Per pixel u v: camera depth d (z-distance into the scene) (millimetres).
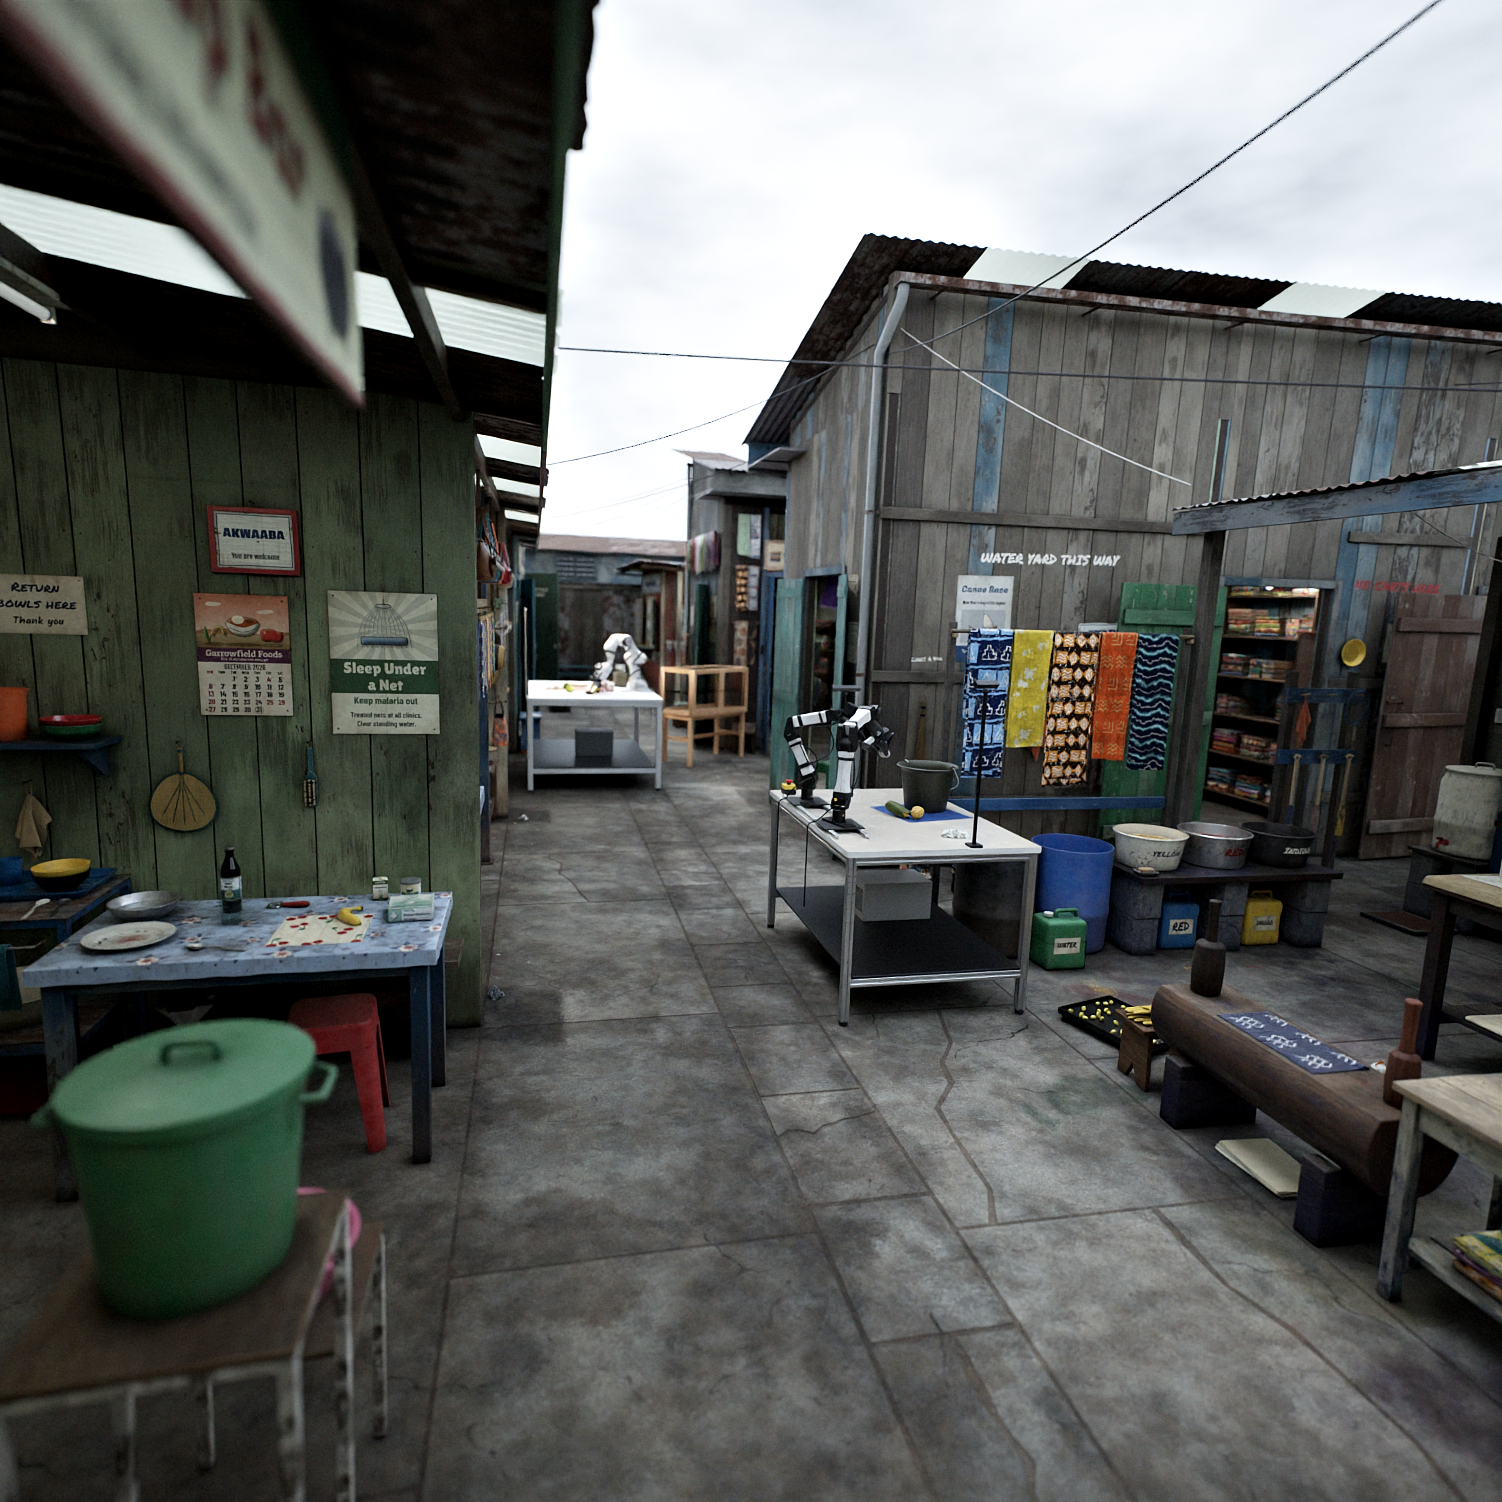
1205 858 5322
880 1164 3171
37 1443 2092
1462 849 5829
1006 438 6434
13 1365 1281
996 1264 2717
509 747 11157
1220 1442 2182
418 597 3717
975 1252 2763
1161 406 6645
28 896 3284
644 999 4402
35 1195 2904
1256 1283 2695
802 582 8024
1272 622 8888
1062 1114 3534
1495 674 6054
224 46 781
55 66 506
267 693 3658
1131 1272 2712
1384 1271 2658
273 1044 1488
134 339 3195
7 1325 2410
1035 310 6328
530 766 8960
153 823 3662
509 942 5070
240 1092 1353
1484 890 3851
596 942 5111
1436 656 7372
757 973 4757
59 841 3595
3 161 1976
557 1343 2377
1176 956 5228
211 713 3628
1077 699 5465
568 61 1044
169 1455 2065
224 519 3518
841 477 7123
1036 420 6461
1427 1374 2412
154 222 2081
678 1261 2677
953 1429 2176
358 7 1287
